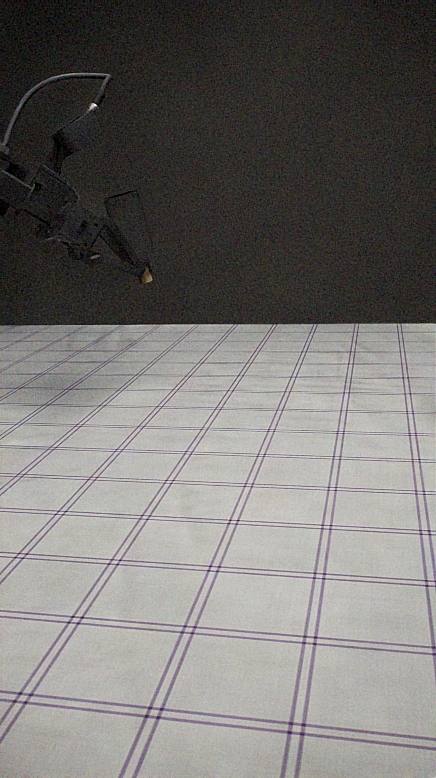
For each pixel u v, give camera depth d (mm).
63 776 310
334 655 379
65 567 479
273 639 395
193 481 605
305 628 403
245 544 498
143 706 349
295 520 529
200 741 326
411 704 342
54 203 774
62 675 374
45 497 588
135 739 328
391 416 742
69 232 727
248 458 649
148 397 846
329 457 643
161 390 872
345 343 1066
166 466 640
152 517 544
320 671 368
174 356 1036
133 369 975
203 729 333
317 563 469
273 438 696
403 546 485
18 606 437
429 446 657
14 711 350
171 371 956
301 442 682
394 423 721
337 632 398
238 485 593
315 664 373
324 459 639
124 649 392
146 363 1004
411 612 413
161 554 490
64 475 630
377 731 327
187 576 461
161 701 352
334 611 417
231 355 1026
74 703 353
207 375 928
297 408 781
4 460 671
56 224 753
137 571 470
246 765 311
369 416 745
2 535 527
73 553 497
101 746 325
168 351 1068
